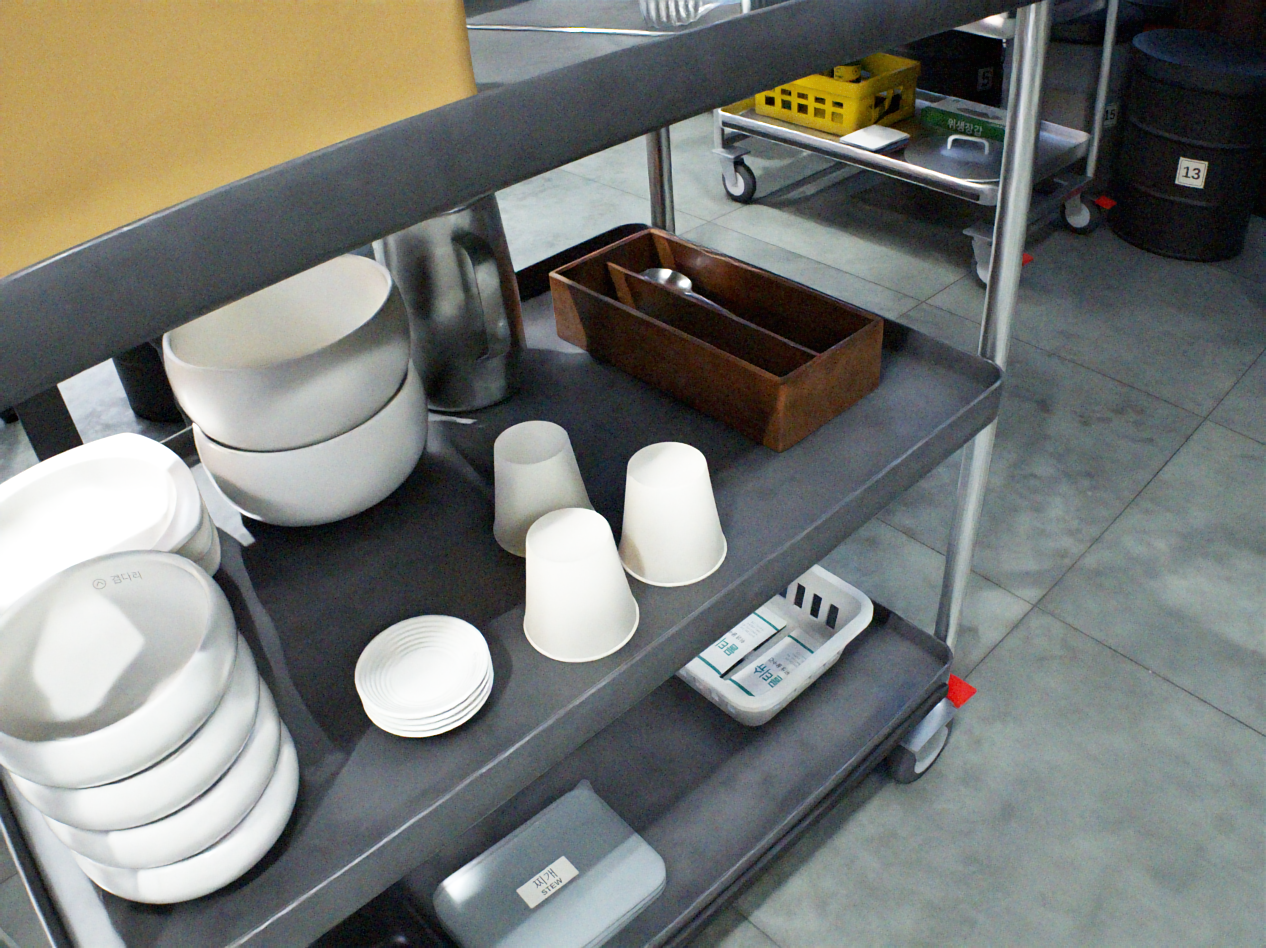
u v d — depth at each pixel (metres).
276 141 0.347
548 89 0.364
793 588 1.053
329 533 0.721
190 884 0.466
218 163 0.336
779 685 0.912
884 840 1.069
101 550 0.657
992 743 1.156
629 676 0.573
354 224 0.334
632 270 0.942
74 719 0.452
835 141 2.180
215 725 0.447
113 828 0.429
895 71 2.164
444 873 0.858
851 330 0.804
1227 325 1.855
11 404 0.277
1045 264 2.087
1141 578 1.344
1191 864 0.998
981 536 1.438
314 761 0.561
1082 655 1.247
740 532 0.691
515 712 0.582
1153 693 1.187
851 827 1.085
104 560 0.491
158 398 1.813
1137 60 1.951
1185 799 1.063
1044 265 2.084
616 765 0.939
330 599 0.667
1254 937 0.920
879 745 0.920
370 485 0.697
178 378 0.639
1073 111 2.244
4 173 0.286
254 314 0.759
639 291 0.893
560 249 2.289
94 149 0.303
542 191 2.577
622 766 0.938
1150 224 2.081
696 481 0.624
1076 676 1.221
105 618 0.503
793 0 0.433
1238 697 1.166
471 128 0.349
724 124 2.300
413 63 0.371
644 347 0.822
